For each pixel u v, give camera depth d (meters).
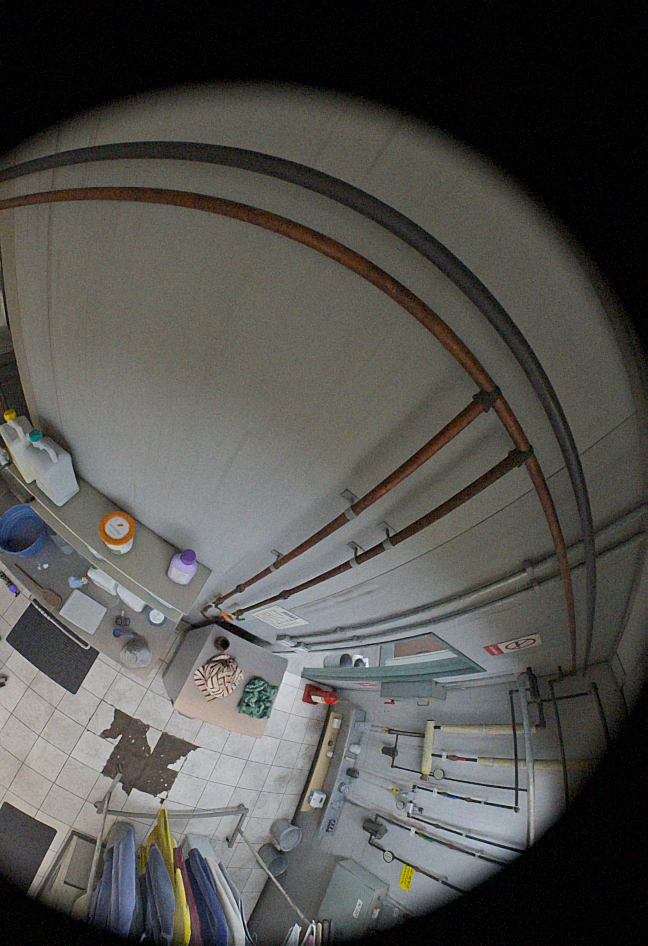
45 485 0.641
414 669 1.163
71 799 0.692
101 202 0.130
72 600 1.084
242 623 1.310
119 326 0.323
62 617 1.014
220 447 0.464
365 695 1.829
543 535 0.233
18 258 0.200
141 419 0.487
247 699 1.033
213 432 0.443
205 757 1.390
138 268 0.229
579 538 0.176
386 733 1.297
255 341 0.287
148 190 0.104
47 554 1.148
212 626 1.241
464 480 0.282
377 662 2.783
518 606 0.366
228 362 0.327
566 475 0.155
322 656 2.515
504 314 0.082
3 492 1.369
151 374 0.389
